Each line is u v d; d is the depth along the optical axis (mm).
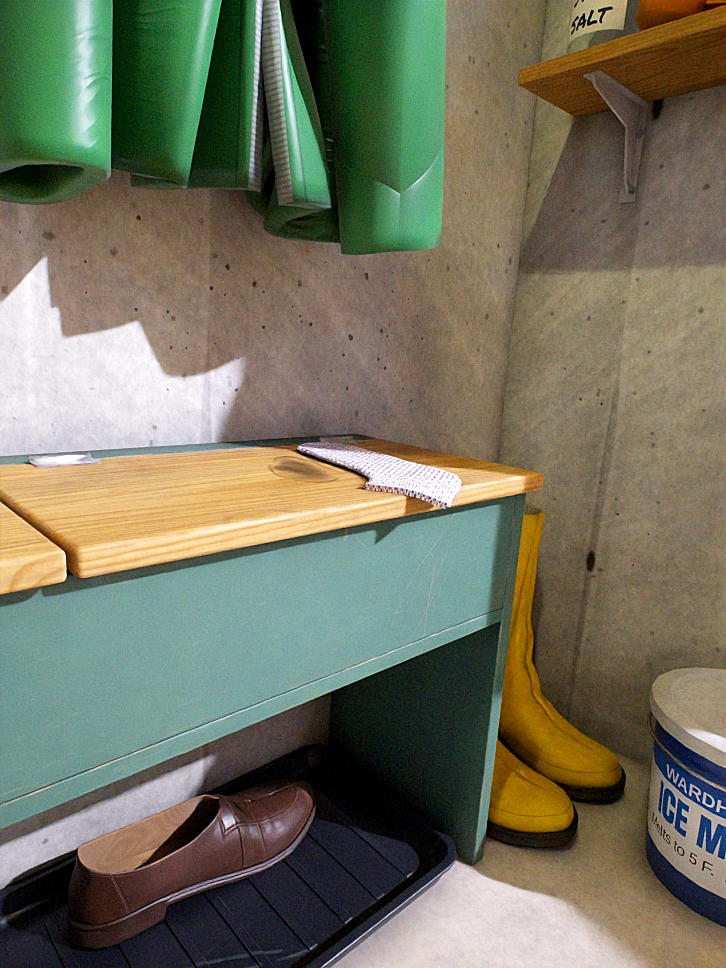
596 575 950
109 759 385
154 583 382
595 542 946
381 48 478
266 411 725
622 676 936
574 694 997
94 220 562
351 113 506
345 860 713
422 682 756
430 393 910
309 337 746
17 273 530
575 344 938
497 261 954
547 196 947
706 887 670
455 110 834
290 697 477
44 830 642
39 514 384
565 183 925
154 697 397
